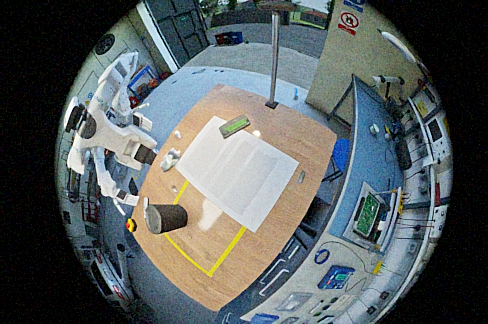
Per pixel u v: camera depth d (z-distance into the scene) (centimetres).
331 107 130.1
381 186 35.8
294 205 44.7
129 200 37.5
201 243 42.2
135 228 42.6
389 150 40.1
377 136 43.2
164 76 220.7
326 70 86.3
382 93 53.4
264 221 43.8
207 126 57.6
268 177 48.4
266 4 8.9
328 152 49.5
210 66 208.9
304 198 45.1
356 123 46.3
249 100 60.6
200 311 69.9
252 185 48.0
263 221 43.9
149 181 52.0
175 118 165.2
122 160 35.9
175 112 169.9
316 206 108.0
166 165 49.5
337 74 81.3
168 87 205.3
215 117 58.8
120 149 32.4
